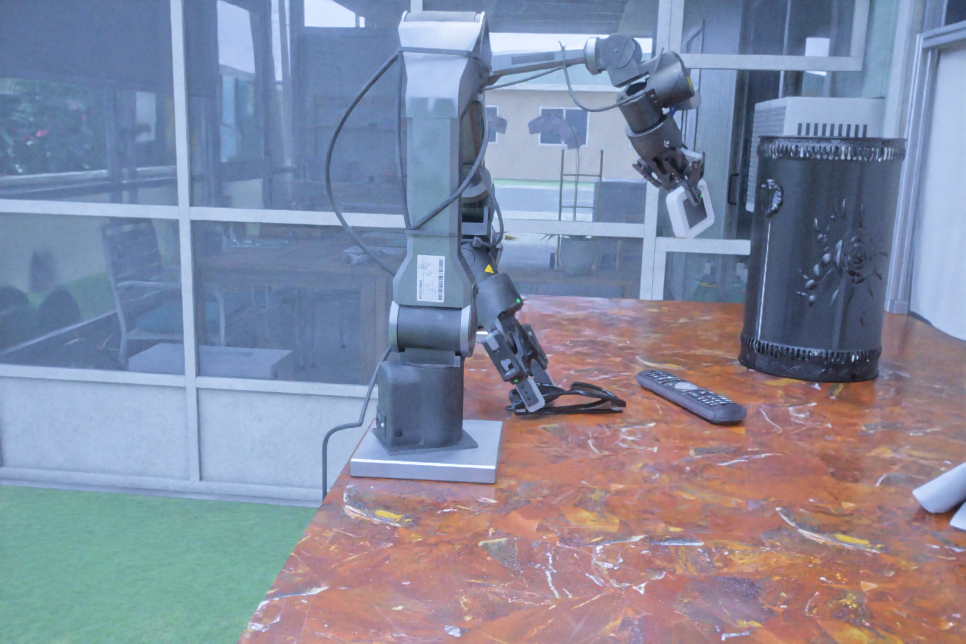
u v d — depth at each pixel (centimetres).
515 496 84.6
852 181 123.0
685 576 70.0
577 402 115.3
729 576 70.3
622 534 77.2
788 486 89.1
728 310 181.6
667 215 814.6
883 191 124.5
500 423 100.2
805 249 126.3
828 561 73.3
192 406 304.8
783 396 120.8
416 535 75.8
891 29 243.9
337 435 303.2
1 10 287.0
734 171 488.8
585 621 63.1
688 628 62.6
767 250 130.8
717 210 527.7
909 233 181.8
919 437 105.4
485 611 64.0
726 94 516.4
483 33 86.5
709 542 76.1
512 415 109.2
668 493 86.4
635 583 68.7
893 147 123.6
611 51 133.9
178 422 308.7
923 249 181.9
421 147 85.4
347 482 86.8
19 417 315.0
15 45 288.8
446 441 91.6
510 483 87.8
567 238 281.7
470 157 104.5
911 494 88.0
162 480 311.6
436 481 87.7
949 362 142.8
